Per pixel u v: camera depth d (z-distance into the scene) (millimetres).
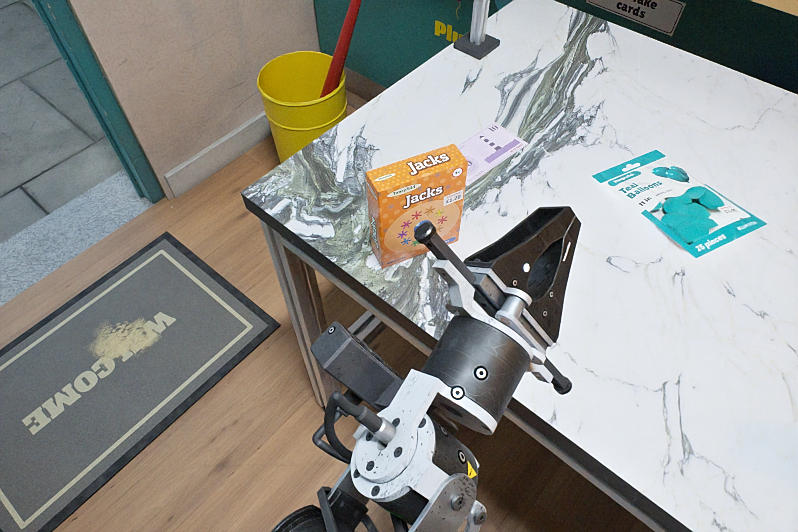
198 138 1823
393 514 312
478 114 883
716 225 705
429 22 1571
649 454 562
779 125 853
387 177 606
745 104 885
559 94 909
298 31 1903
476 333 331
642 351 630
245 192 791
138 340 1542
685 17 1108
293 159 830
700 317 655
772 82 1074
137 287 1649
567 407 593
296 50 1943
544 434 606
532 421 606
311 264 805
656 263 703
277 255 895
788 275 688
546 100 900
